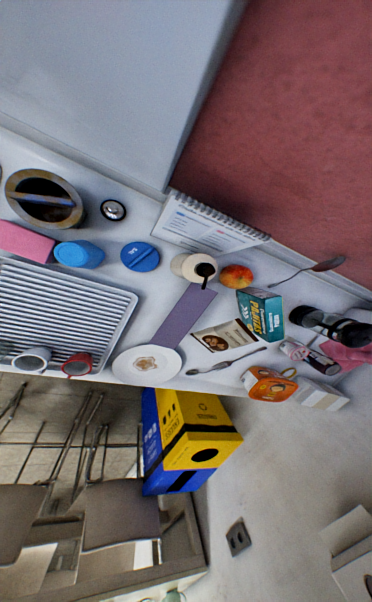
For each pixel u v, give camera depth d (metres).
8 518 0.794
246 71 0.118
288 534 0.778
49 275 0.396
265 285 0.532
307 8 0.085
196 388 0.660
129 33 0.107
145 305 0.478
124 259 0.406
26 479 1.946
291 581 0.714
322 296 0.599
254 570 0.827
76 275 0.411
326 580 0.642
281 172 0.195
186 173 0.264
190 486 1.089
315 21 0.088
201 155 0.214
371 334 0.435
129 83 0.139
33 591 1.092
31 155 0.314
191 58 0.109
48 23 0.117
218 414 1.132
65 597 0.771
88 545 0.811
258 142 0.168
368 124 0.123
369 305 0.668
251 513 0.932
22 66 0.159
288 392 0.645
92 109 0.181
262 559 0.818
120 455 2.120
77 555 3.059
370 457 0.672
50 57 0.141
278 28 0.095
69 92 0.170
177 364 0.571
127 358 0.529
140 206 0.380
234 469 1.111
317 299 0.600
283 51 0.102
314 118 0.131
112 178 0.341
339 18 0.085
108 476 2.253
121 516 0.927
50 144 0.290
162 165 0.238
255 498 0.945
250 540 0.888
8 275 0.379
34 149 0.311
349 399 0.758
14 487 0.906
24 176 0.270
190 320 0.442
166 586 0.930
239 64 0.115
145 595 0.916
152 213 0.391
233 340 0.519
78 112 0.193
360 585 0.508
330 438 0.789
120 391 1.696
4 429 1.464
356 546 0.564
